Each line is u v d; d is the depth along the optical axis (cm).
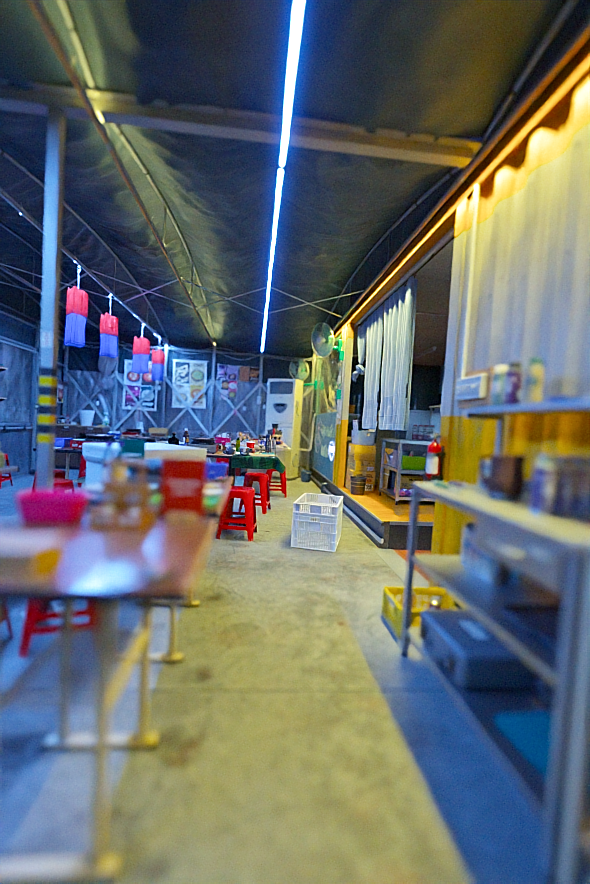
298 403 794.2
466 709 141.7
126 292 620.2
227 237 398.5
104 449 276.8
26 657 178.9
